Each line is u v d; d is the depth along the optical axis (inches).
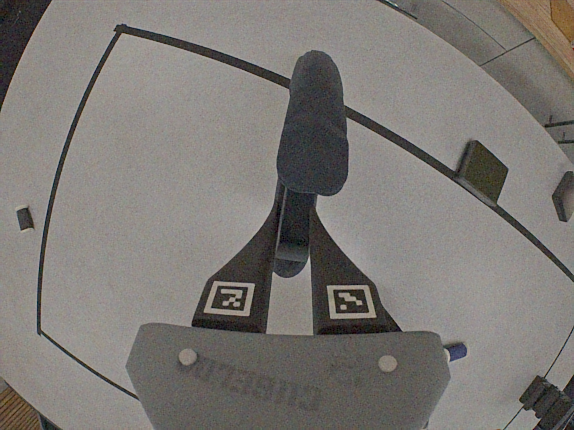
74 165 14.29
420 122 14.38
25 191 14.38
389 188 14.87
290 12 13.38
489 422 18.37
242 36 13.56
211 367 2.65
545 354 17.40
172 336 2.99
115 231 14.92
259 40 13.62
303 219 6.62
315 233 5.58
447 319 16.11
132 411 16.97
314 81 5.43
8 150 13.86
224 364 2.70
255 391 2.43
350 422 2.10
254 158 14.54
